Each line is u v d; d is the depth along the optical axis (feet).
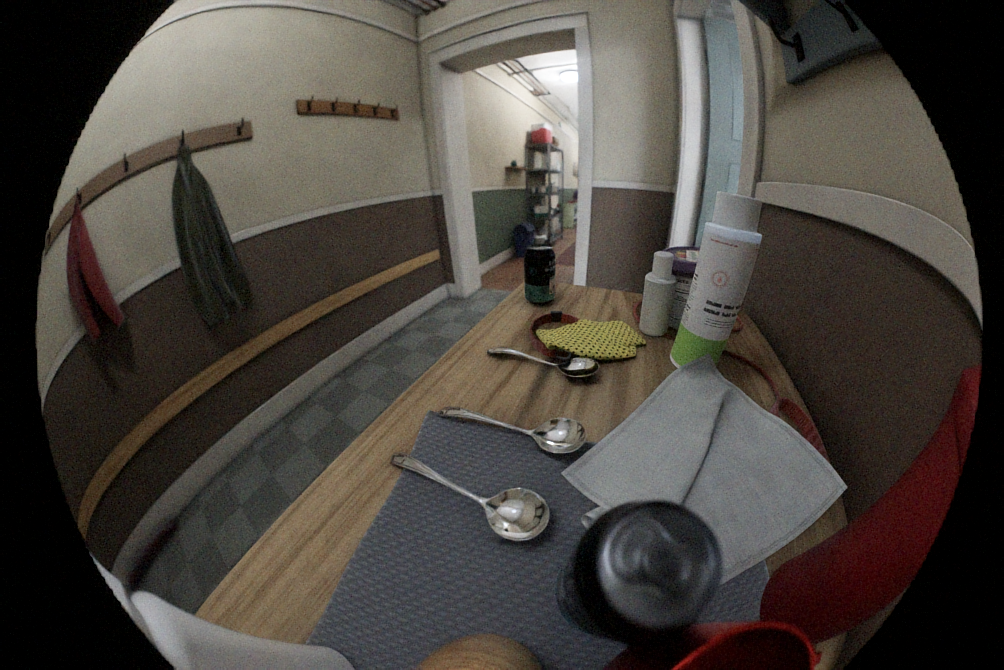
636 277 5.587
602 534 0.243
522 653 0.230
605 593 0.179
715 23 1.629
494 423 0.758
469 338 1.248
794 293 0.855
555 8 2.982
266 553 0.381
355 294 5.122
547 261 1.374
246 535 1.945
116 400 1.026
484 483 0.619
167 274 1.803
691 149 3.227
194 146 1.550
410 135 5.339
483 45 3.925
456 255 7.363
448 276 7.978
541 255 1.359
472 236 7.754
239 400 3.115
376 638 0.282
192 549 1.356
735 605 0.259
